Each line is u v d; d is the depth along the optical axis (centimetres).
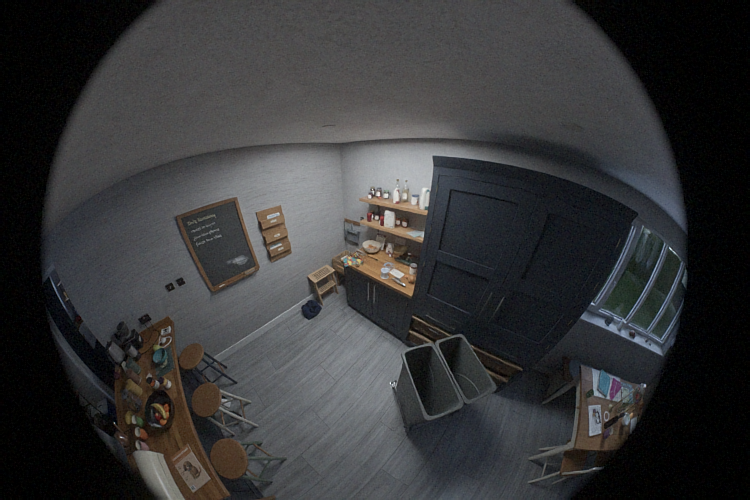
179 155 79.3
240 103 36.7
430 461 88.5
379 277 184.4
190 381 113.4
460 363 120.8
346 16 11.9
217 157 118.6
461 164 89.5
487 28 9.8
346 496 63.7
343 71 29.0
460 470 74.2
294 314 246.8
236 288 170.5
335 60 24.1
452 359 131.6
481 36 11.9
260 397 139.0
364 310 234.0
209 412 74.6
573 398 85.4
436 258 128.3
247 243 167.3
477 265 108.2
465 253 112.1
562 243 66.8
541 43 7.2
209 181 120.6
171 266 110.7
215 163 119.2
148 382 51.9
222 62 15.5
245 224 160.6
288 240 206.6
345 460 94.5
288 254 212.7
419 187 173.7
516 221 82.0
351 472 84.7
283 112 55.6
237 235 156.3
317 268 262.6
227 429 90.7
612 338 64.7
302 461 89.7
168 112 22.5
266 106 45.1
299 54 20.3
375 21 13.1
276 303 220.6
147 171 74.5
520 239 83.6
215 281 148.7
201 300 140.3
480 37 12.3
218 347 163.7
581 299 62.6
